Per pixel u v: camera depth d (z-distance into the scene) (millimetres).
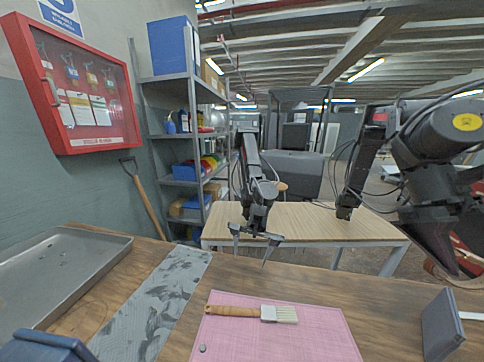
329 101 2040
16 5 449
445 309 230
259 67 3992
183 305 318
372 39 2243
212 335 268
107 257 440
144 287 357
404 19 1799
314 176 2064
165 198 1356
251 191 482
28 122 509
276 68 3951
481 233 185
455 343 191
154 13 1016
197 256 454
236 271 409
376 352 243
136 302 319
